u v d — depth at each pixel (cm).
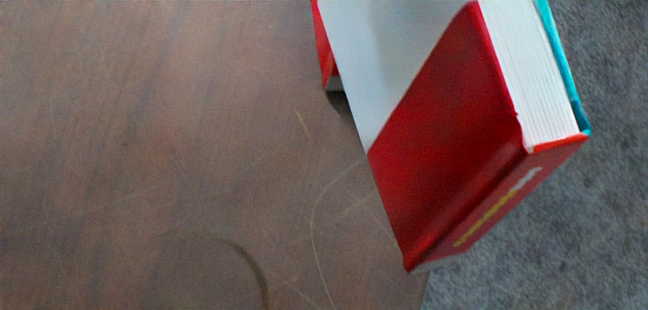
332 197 98.9
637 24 179.6
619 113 176.5
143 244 98.2
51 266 97.9
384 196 74.2
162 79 101.4
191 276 97.6
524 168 57.3
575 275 171.0
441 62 60.7
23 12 102.9
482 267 171.4
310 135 100.2
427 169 66.4
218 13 102.7
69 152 100.0
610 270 171.1
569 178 174.3
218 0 103.0
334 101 100.8
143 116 100.7
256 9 102.8
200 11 102.8
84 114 100.8
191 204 98.9
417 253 72.0
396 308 96.8
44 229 98.6
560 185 174.1
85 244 98.2
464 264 171.6
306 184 99.2
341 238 98.2
